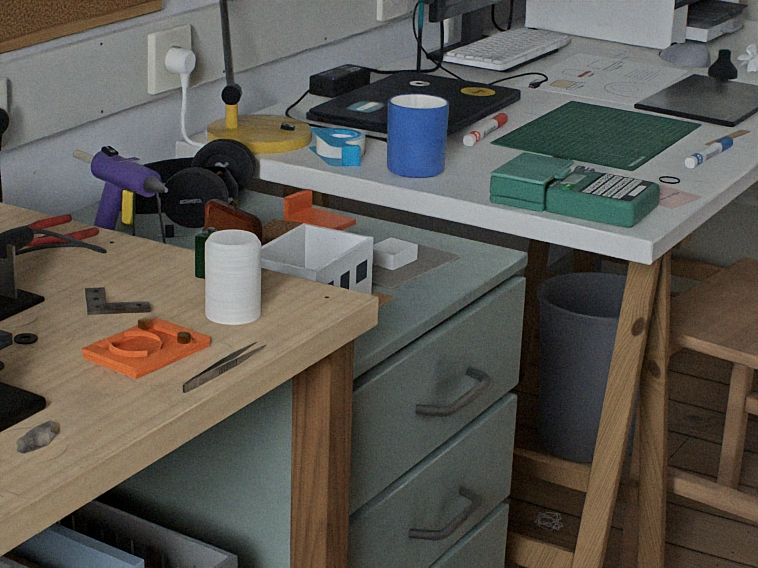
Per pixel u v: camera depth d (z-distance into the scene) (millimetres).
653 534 2491
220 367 1404
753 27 3222
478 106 2459
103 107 2145
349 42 2699
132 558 1613
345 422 1631
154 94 2217
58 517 1213
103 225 1955
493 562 2147
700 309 2554
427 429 1876
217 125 2311
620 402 2213
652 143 2360
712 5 3120
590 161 2259
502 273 1969
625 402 2210
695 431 3175
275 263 1743
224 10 2242
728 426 2861
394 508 1843
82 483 1231
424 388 1845
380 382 1746
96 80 2119
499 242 3402
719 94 2636
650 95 2641
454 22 3015
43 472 1224
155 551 1765
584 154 2290
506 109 2516
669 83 2728
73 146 2132
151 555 1910
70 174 2139
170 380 1392
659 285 2239
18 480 1210
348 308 1562
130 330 1449
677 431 3173
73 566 1653
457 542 2051
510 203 2062
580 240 2008
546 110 2521
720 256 3773
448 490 1965
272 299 1576
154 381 1388
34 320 1503
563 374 2986
